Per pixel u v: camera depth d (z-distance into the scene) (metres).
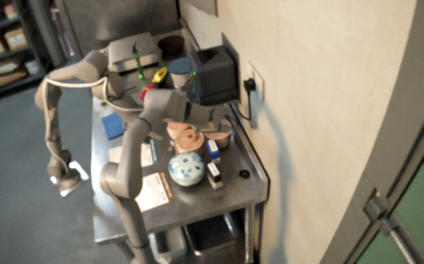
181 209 1.074
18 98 3.359
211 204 1.079
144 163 1.243
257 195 1.089
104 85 0.789
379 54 0.369
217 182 1.089
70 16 1.873
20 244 1.932
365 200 0.462
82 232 2.006
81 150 2.606
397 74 0.327
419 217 0.354
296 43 0.600
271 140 0.929
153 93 0.721
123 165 0.577
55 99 0.872
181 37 1.925
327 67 0.512
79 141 2.693
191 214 1.056
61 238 1.972
